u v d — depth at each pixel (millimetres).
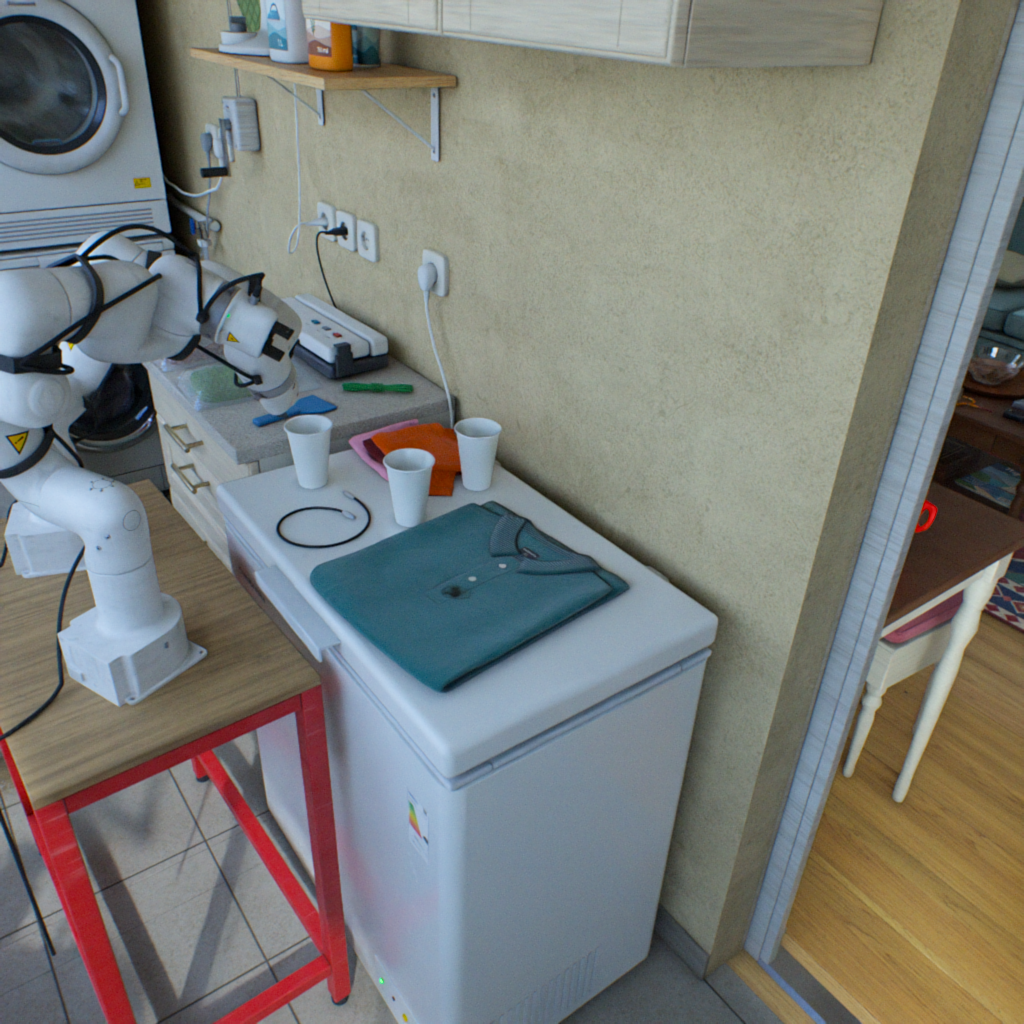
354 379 1879
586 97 1287
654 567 1461
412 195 1749
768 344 1145
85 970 1651
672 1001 1646
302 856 1798
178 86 2648
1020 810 2070
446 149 1610
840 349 1061
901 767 2171
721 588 1345
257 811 1979
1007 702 2390
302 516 1454
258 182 2358
